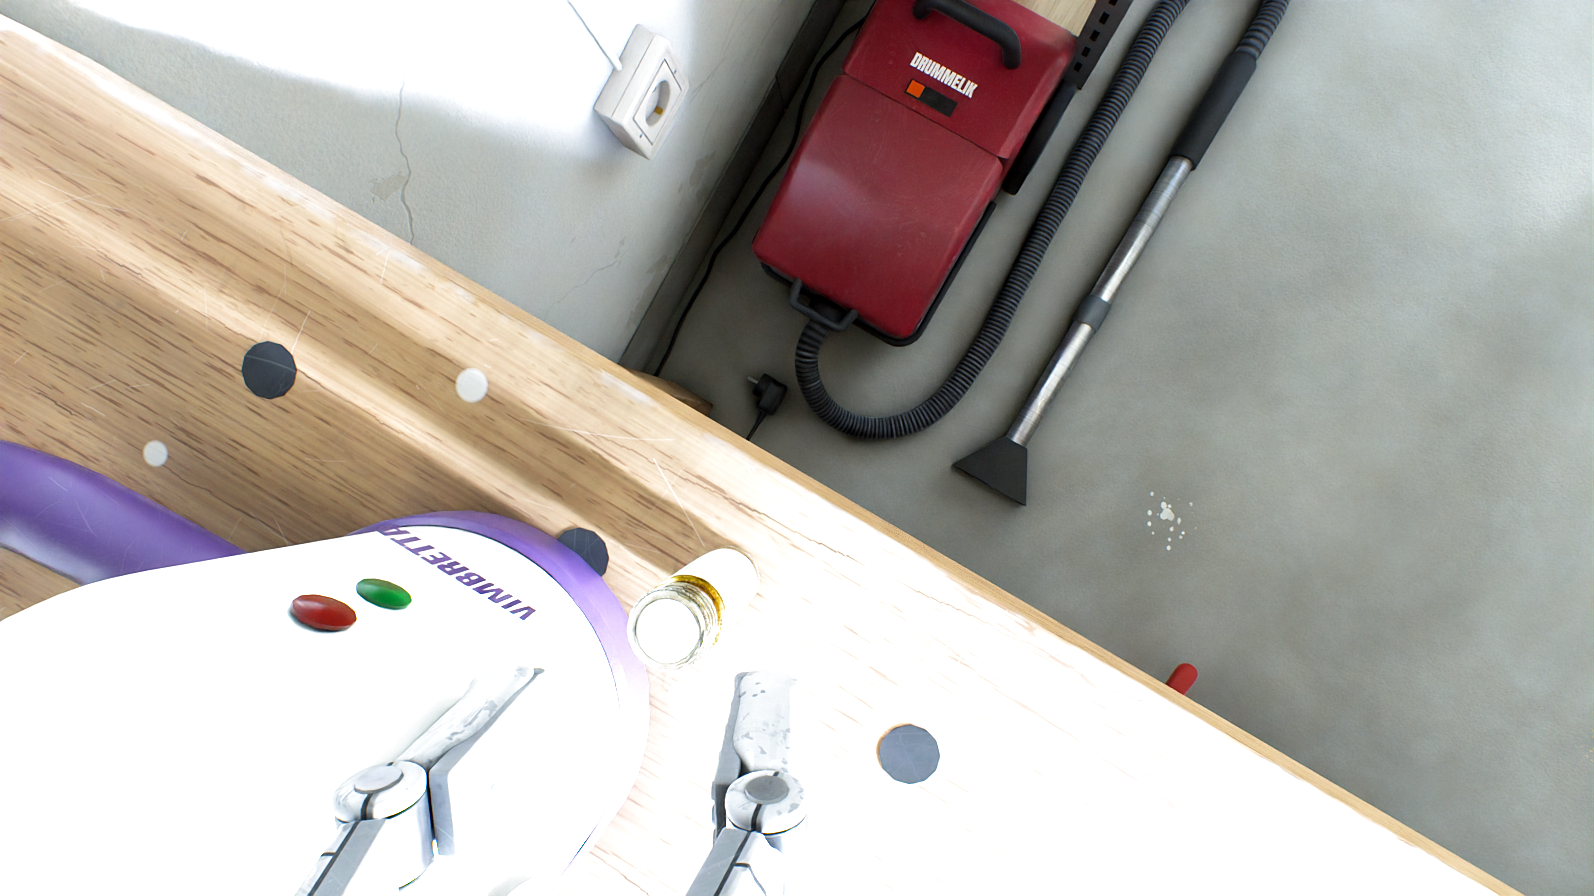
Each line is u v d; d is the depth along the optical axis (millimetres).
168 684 120
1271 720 1072
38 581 252
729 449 230
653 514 232
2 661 123
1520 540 1031
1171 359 1058
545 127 603
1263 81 1029
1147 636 1081
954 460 1092
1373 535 1047
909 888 231
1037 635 224
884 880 232
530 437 235
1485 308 1019
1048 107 914
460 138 523
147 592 131
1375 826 219
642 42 641
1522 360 1019
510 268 666
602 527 234
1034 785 226
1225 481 1060
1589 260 1006
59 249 245
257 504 244
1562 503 1024
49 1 292
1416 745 1056
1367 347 1035
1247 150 1035
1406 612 1048
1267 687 1070
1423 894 218
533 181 628
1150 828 224
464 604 171
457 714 127
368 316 237
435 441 237
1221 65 1032
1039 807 227
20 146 244
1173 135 1042
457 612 166
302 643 130
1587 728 1036
